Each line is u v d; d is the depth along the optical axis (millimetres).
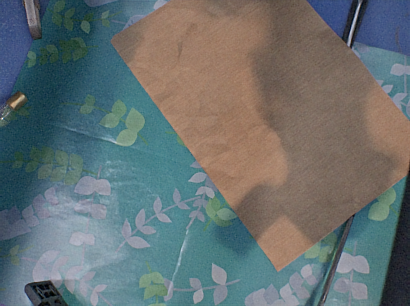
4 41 552
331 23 556
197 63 543
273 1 561
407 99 535
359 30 554
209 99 534
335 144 522
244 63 543
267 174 515
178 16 556
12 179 515
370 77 536
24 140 525
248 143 522
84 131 527
